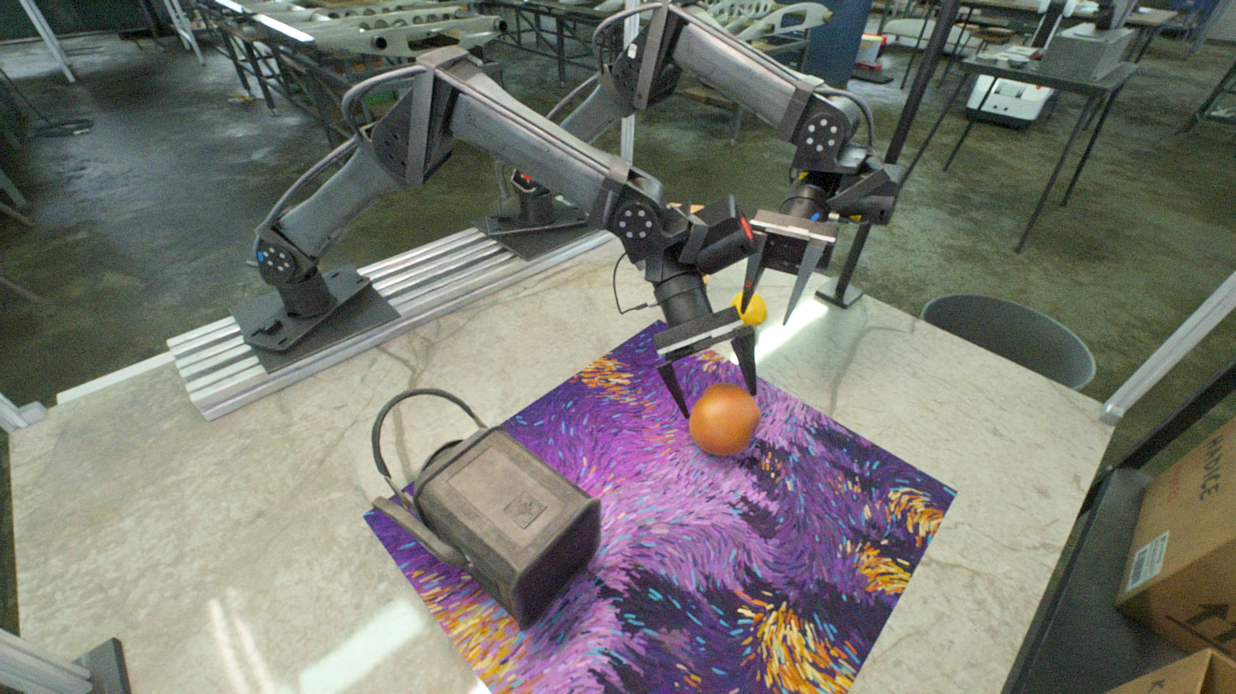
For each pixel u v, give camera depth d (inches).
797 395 27.46
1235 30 293.35
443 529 18.10
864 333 31.48
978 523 21.87
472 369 28.68
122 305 90.38
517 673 17.44
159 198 122.46
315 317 28.40
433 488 17.90
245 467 23.59
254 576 19.81
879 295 95.28
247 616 18.70
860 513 22.17
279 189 126.72
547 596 18.30
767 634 18.46
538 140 19.81
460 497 17.65
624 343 30.48
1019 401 27.30
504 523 16.98
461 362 29.10
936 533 21.51
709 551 20.81
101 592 19.25
